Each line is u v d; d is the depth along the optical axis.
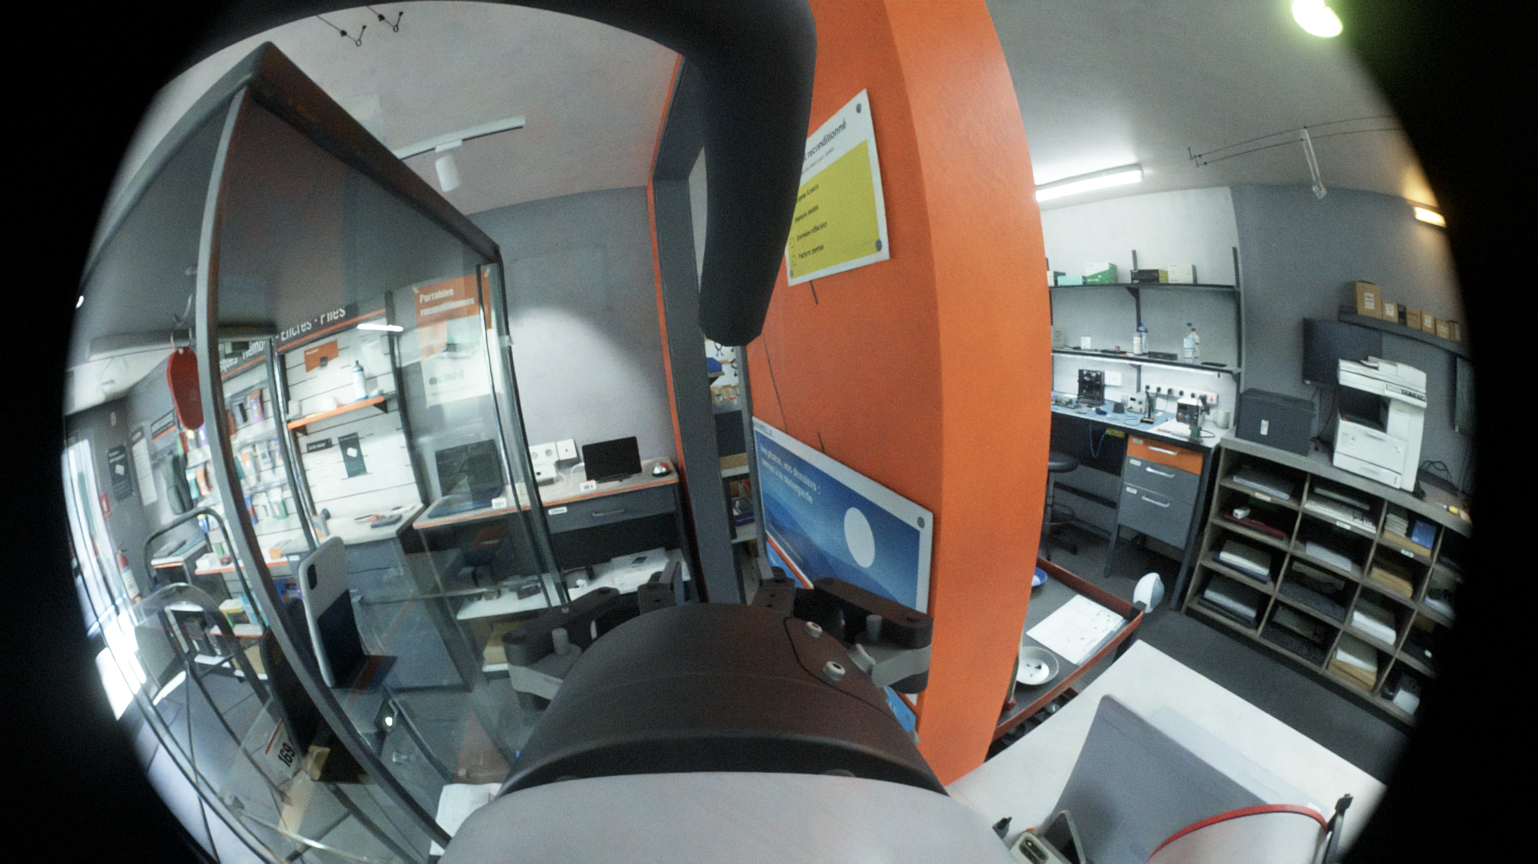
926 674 0.120
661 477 1.762
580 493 1.655
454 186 0.925
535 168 1.318
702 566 1.865
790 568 0.651
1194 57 0.424
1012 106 0.244
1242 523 1.165
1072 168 1.556
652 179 1.467
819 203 0.357
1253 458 1.307
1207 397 1.592
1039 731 0.441
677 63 0.834
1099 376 2.141
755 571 0.196
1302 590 0.811
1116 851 0.189
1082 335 2.245
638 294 1.901
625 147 1.343
